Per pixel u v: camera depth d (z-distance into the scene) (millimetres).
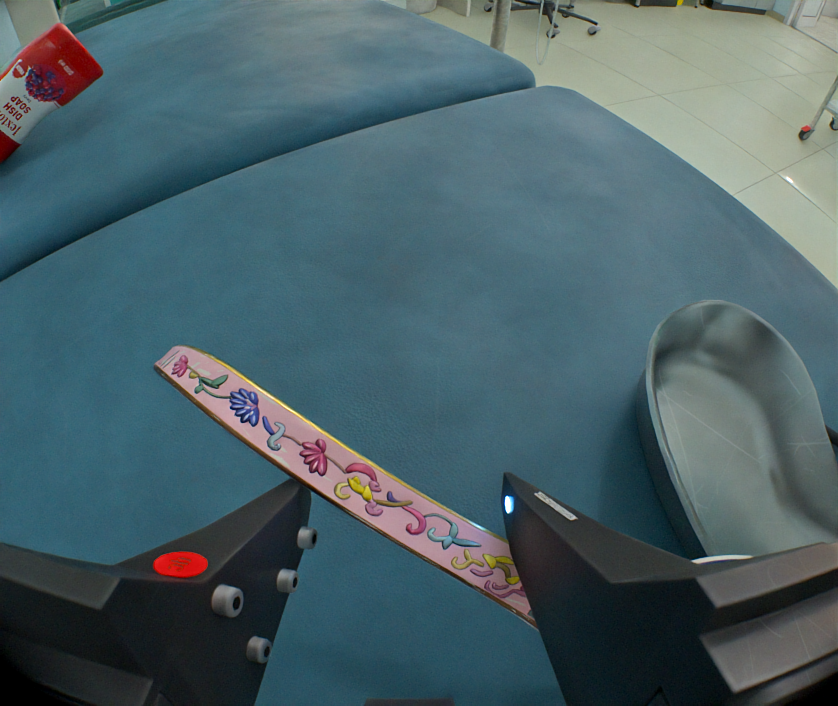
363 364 211
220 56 397
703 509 173
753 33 2738
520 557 99
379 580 158
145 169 292
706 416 198
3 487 161
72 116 344
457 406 201
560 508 94
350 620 148
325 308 227
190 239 251
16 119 281
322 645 141
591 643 64
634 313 231
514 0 2193
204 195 272
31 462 171
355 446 189
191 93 351
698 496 176
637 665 51
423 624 148
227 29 446
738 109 1773
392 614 150
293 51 396
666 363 209
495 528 171
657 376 208
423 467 185
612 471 185
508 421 197
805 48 2830
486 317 227
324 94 342
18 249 257
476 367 212
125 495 169
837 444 184
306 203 268
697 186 295
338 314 225
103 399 193
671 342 201
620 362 215
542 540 88
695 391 205
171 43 433
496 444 192
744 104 1818
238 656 65
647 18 2476
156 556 65
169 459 180
